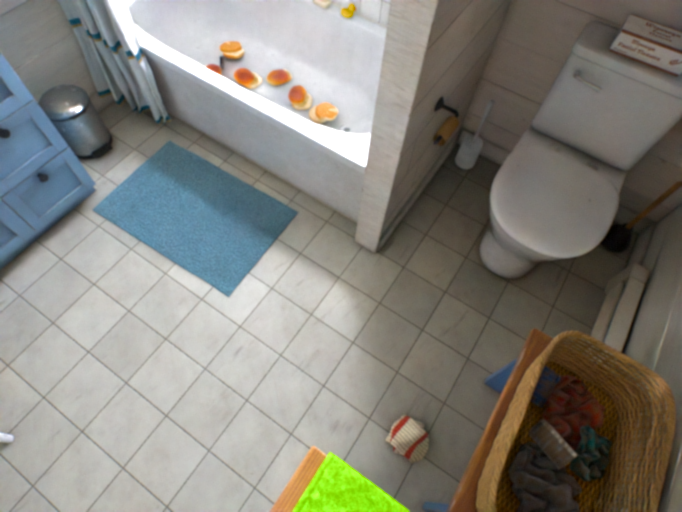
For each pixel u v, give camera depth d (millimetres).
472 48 1458
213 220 1941
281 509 651
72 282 1779
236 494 1437
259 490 1446
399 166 1447
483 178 2128
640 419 1101
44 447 1482
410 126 1294
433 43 1063
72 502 1408
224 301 1765
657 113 1409
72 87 1919
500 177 1550
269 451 1504
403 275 1854
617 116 1490
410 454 1488
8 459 1461
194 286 1792
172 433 1519
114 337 1676
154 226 1917
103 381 1595
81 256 1838
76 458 1470
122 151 2122
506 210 1478
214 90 1775
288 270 1844
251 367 1641
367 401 1597
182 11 2233
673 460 1008
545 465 1069
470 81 1736
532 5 1569
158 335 1687
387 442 1532
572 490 1053
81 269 1809
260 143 1900
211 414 1555
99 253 1848
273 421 1551
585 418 1133
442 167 2152
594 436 1066
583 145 1643
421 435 1495
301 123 1667
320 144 1627
